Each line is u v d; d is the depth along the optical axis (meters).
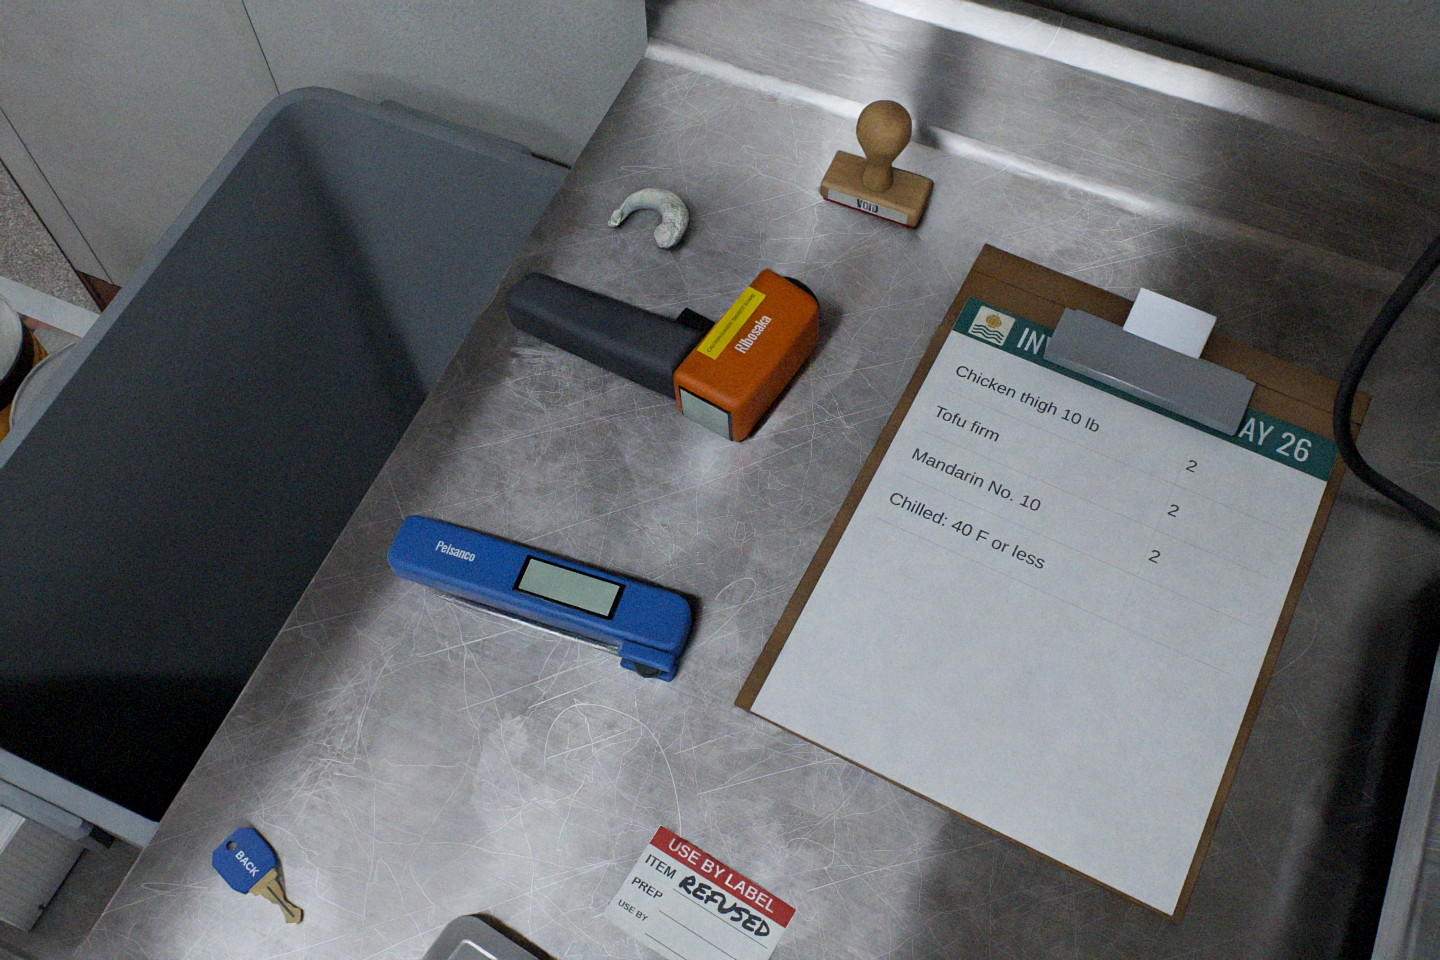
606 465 0.774
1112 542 0.743
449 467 0.774
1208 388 0.776
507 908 0.661
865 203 0.843
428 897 0.664
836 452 0.775
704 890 0.663
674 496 0.764
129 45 1.275
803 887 0.664
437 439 0.783
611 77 1.035
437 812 0.683
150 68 1.293
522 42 1.044
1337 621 0.724
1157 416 0.779
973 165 0.871
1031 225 0.848
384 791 0.688
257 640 1.309
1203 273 0.830
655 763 0.693
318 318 1.222
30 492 0.960
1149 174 0.834
